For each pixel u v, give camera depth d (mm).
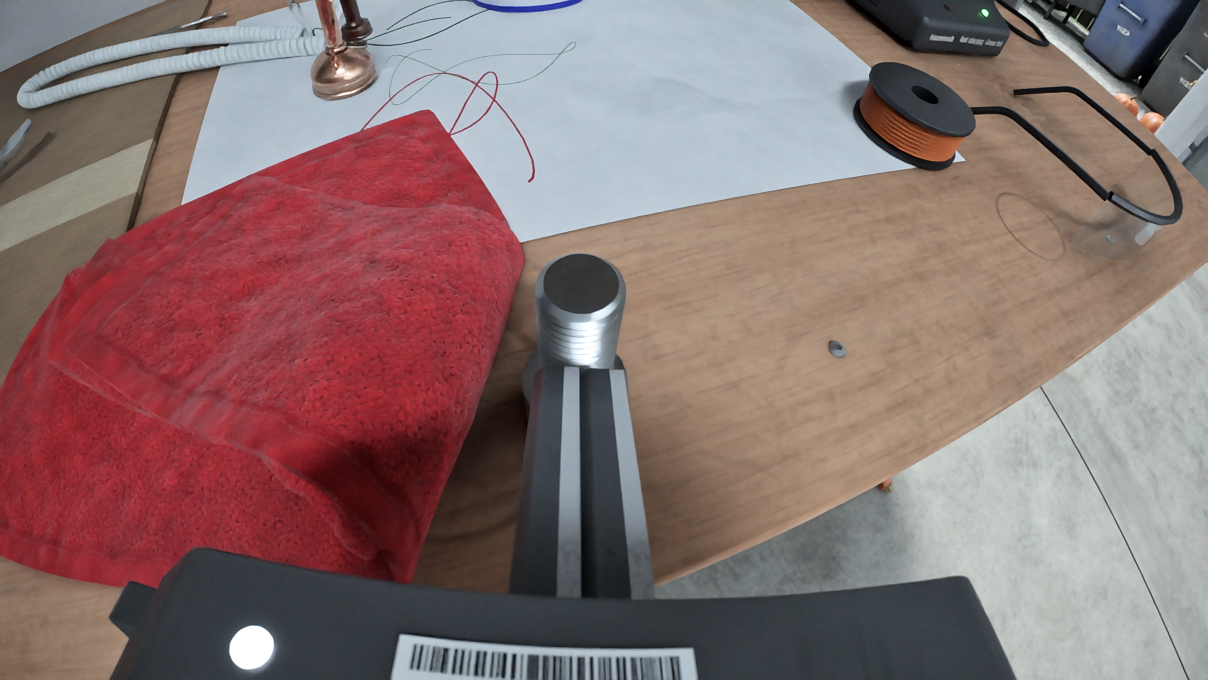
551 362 128
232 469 142
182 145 229
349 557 133
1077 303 215
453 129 238
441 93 254
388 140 226
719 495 156
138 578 119
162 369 133
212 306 151
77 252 182
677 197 222
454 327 144
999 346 195
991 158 274
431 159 220
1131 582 907
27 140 228
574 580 62
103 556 120
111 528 125
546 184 221
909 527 995
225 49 260
